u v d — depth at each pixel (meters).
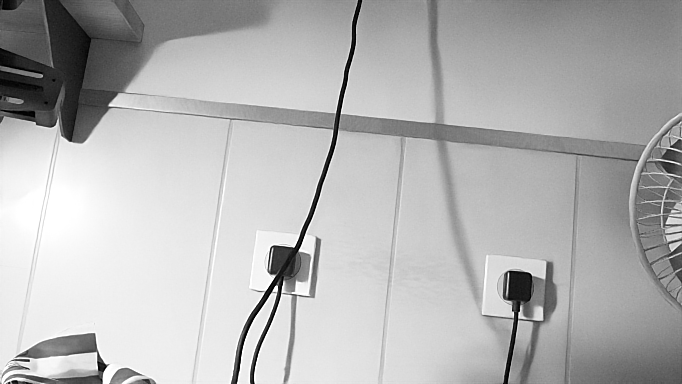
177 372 1.033
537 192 1.076
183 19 1.138
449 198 1.077
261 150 1.095
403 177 1.084
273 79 1.117
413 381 1.026
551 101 1.103
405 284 1.053
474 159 1.088
